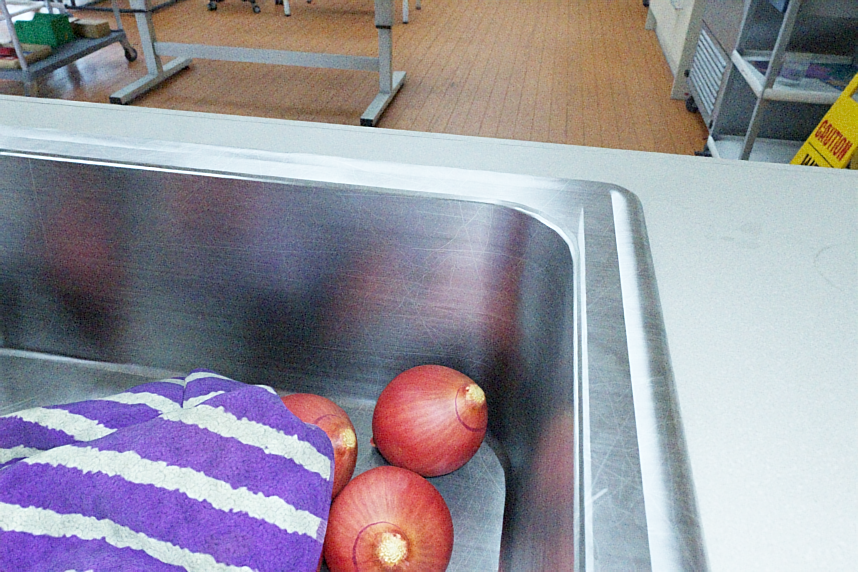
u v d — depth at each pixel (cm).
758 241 34.4
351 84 332.0
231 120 47.4
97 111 48.4
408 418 37.9
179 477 30.3
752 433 23.3
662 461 21.7
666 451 22.0
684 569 18.5
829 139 175.8
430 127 285.5
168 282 45.0
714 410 24.2
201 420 32.0
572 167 41.7
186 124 46.6
